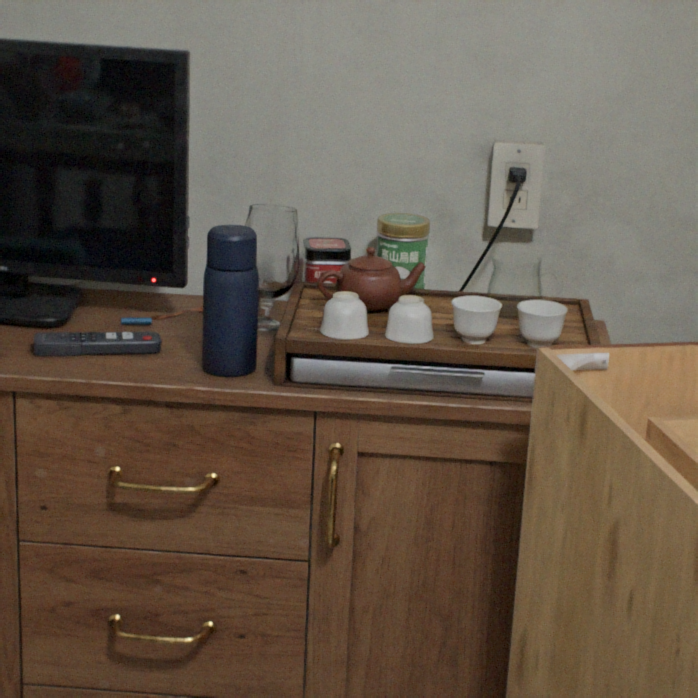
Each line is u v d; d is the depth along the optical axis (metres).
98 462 2.054
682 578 1.450
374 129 2.302
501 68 2.261
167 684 2.154
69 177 2.183
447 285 2.370
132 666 2.148
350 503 2.048
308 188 2.337
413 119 2.293
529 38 2.244
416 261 2.252
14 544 2.101
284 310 2.323
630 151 2.286
